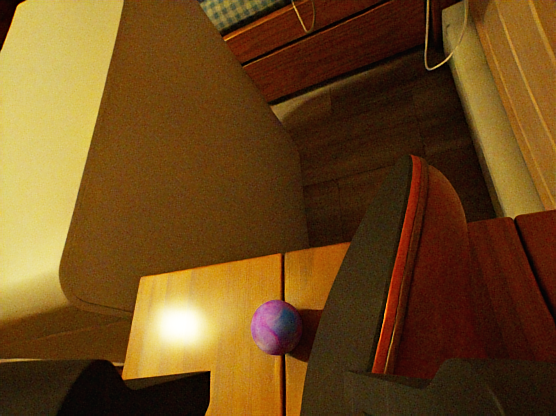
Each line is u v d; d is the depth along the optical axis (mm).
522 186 842
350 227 1206
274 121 1242
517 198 836
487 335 202
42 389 53
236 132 918
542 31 664
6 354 619
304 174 1392
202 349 283
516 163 869
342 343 165
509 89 868
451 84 1256
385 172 1232
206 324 291
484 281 213
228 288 295
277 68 1432
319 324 223
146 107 604
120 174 509
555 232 208
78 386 54
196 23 871
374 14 1228
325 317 213
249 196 888
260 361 256
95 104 515
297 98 1588
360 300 159
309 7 1205
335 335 181
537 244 209
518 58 776
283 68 1432
